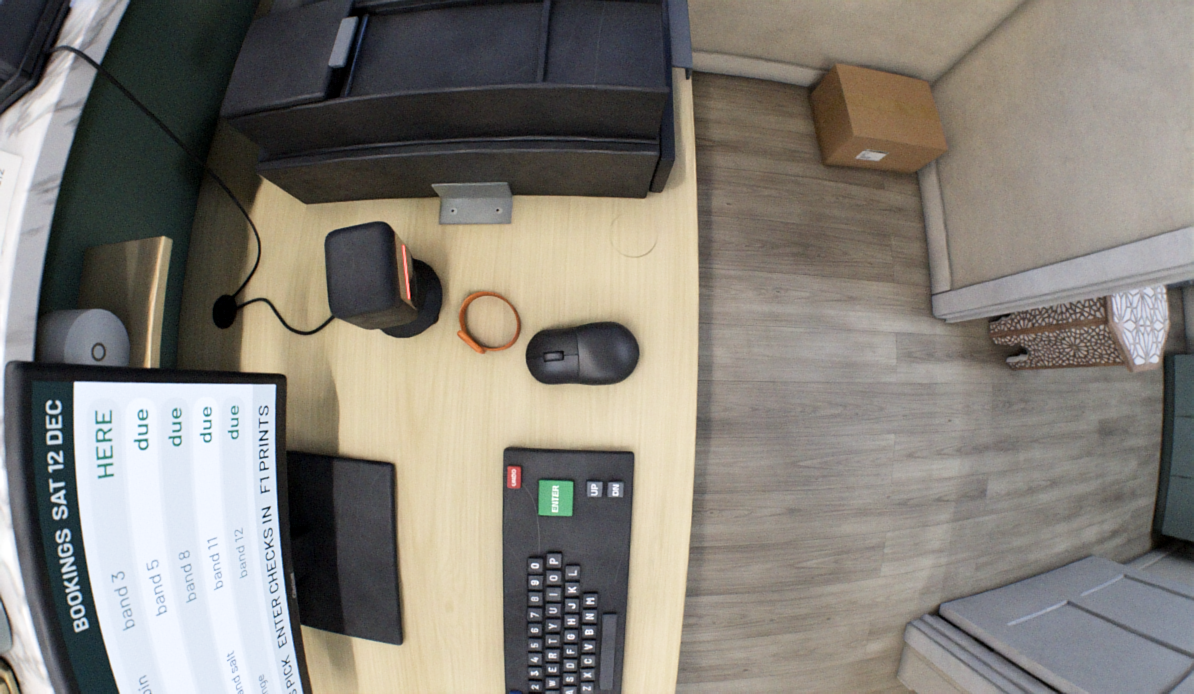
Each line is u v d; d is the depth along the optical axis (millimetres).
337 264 330
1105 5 445
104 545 172
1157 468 1197
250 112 299
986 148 950
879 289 1246
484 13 325
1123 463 1202
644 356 472
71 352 241
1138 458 1202
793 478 1211
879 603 1182
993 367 1231
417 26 325
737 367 1231
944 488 1206
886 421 1221
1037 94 726
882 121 1076
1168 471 1148
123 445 197
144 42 329
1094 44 514
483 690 447
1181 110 352
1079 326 858
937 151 1090
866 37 1010
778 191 1264
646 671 449
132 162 363
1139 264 514
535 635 431
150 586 200
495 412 468
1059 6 571
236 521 291
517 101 323
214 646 243
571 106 331
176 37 375
